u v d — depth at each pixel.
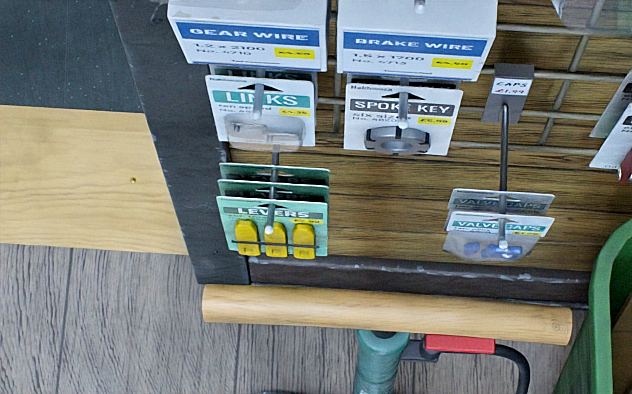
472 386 1.744
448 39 0.726
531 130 1.264
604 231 1.523
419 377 1.747
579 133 1.263
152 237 1.787
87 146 1.814
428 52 0.755
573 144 1.289
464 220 1.073
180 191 1.431
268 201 1.058
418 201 1.469
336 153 1.353
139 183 1.802
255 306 1.116
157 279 1.778
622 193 1.403
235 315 1.120
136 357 1.755
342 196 1.470
